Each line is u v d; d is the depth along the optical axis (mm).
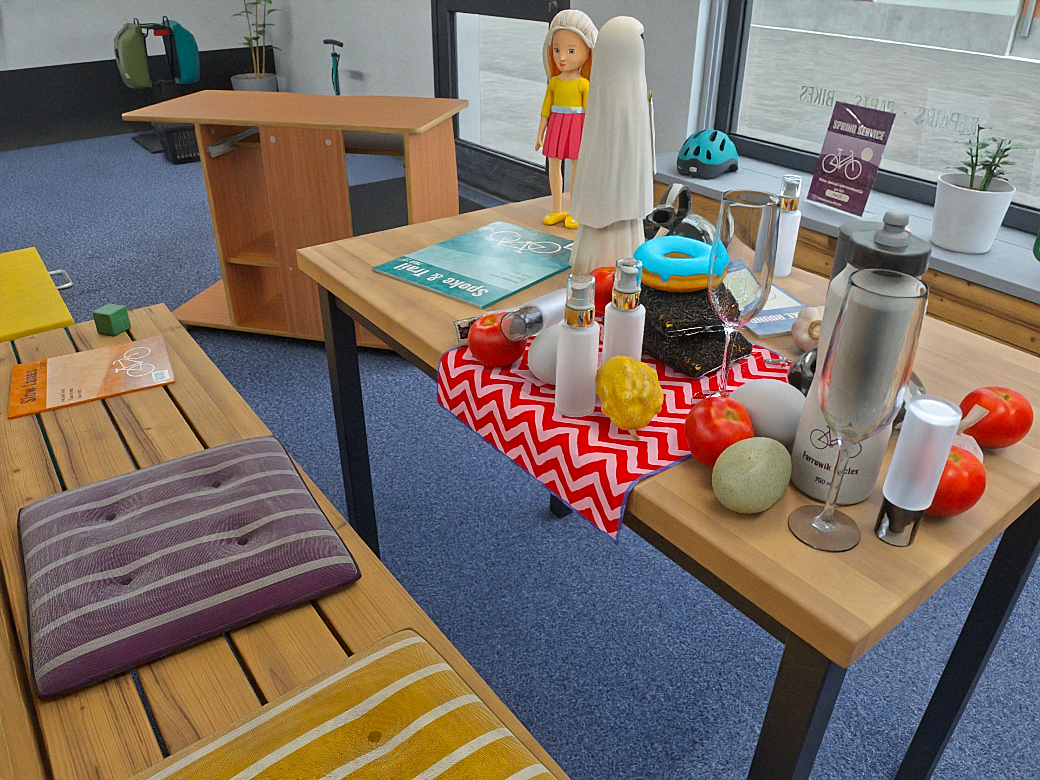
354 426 1315
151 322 1628
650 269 811
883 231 562
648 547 1700
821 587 568
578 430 744
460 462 1972
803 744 627
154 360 1470
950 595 1571
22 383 1389
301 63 5439
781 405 691
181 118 2180
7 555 1001
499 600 1560
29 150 4988
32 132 5041
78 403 1337
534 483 1898
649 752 1263
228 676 843
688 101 2824
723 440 660
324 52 5094
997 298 1879
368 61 4652
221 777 683
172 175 4385
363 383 2316
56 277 3039
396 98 2429
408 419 2145
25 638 880
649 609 1541
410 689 774
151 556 933
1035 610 1531
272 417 2147
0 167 4604
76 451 1212
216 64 5576
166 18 4761
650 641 1469
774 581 574
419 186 2172
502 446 816
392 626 911
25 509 1036
